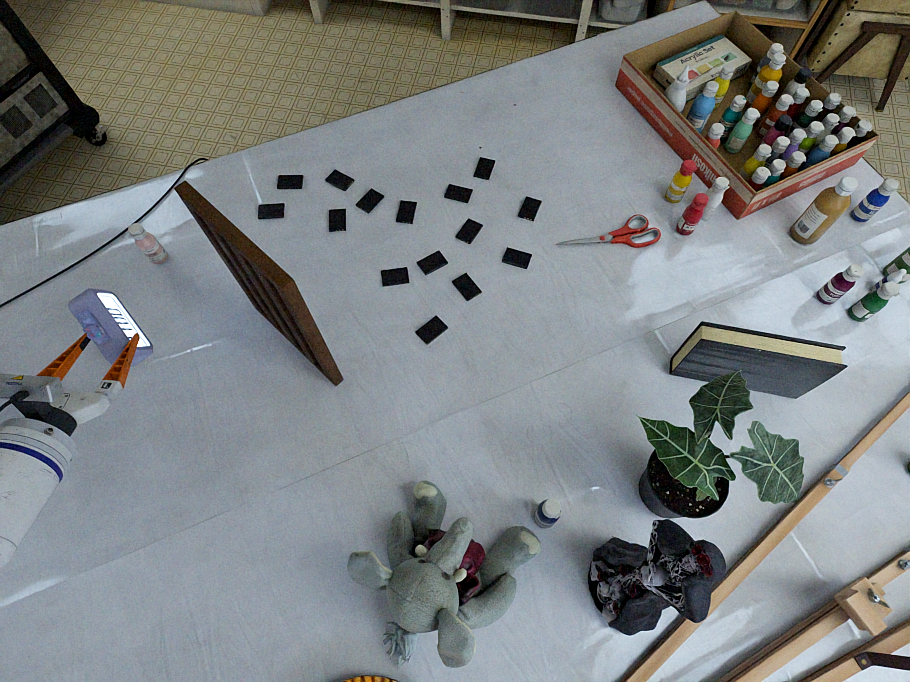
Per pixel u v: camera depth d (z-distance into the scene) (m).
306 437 0.992
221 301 1.113
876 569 0.886
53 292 1.127
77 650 0.857
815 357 0.883
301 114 2.351
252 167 1.259
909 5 1.959
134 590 0.891
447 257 1.150
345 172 1.250
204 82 2.438
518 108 1.325
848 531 0.914
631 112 1.314
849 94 2.351
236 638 0.860
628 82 1.300
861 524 0.918
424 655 0.846
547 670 0.836
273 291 0.804
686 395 1.016
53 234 1.187
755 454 0.675
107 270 1.147
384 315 1.094
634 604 0.778
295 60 2.491
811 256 1.136
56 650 0.858
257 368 1.050
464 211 1.199
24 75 1.957
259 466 0.971
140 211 1.210
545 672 0.835
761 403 1.007
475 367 1.045
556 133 1.290
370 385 1.032
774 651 0.802
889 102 2.327
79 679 0.841
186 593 0.888
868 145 1.175
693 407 0.717
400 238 1.172
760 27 2.535
